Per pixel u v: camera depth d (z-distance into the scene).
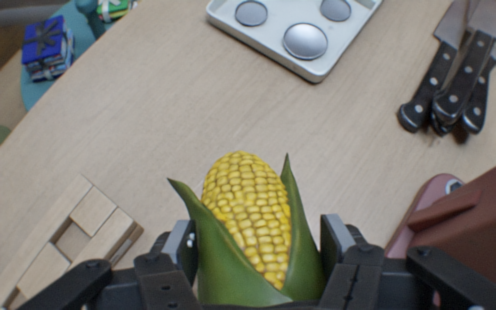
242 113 0.315
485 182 0.196
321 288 0.151
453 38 0.345
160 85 0.323
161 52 0.335
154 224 0.282
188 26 0.345
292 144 0.307
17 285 0.230
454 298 0.092
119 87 0.322
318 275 0.154
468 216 0.192
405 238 0.263
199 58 0.333
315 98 0.321
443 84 0.331
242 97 0.320
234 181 0.172
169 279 0.100
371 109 0.319
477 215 0.181
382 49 0.342
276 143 0.307
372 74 0.332
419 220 0.248
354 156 0.304
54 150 0.301
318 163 0.301
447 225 0.214
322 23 0.345
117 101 0.317
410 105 0.311
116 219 0.250
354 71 0.332
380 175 0.299
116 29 0.344
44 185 0.290
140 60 0.332
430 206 0.246
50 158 0.298
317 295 0.147
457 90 0.282
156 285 0.097
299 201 0.178
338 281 0.095
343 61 0.335
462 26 0.352
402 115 0.308
